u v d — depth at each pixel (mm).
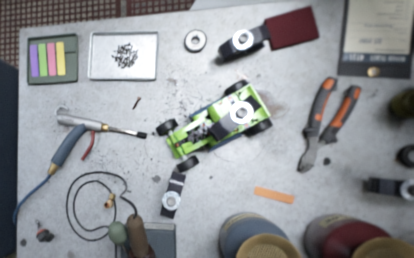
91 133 687
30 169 734
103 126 678
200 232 642
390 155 572
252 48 618
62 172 716
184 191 652
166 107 668
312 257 566
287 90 616
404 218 563
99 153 698
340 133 592
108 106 698
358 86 569
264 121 580
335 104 596
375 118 580
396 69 574
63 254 707
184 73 663
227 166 635
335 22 602
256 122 562
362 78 588
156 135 671
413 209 561
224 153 638
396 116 573
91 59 705
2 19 1797
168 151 663
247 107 493
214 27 653
